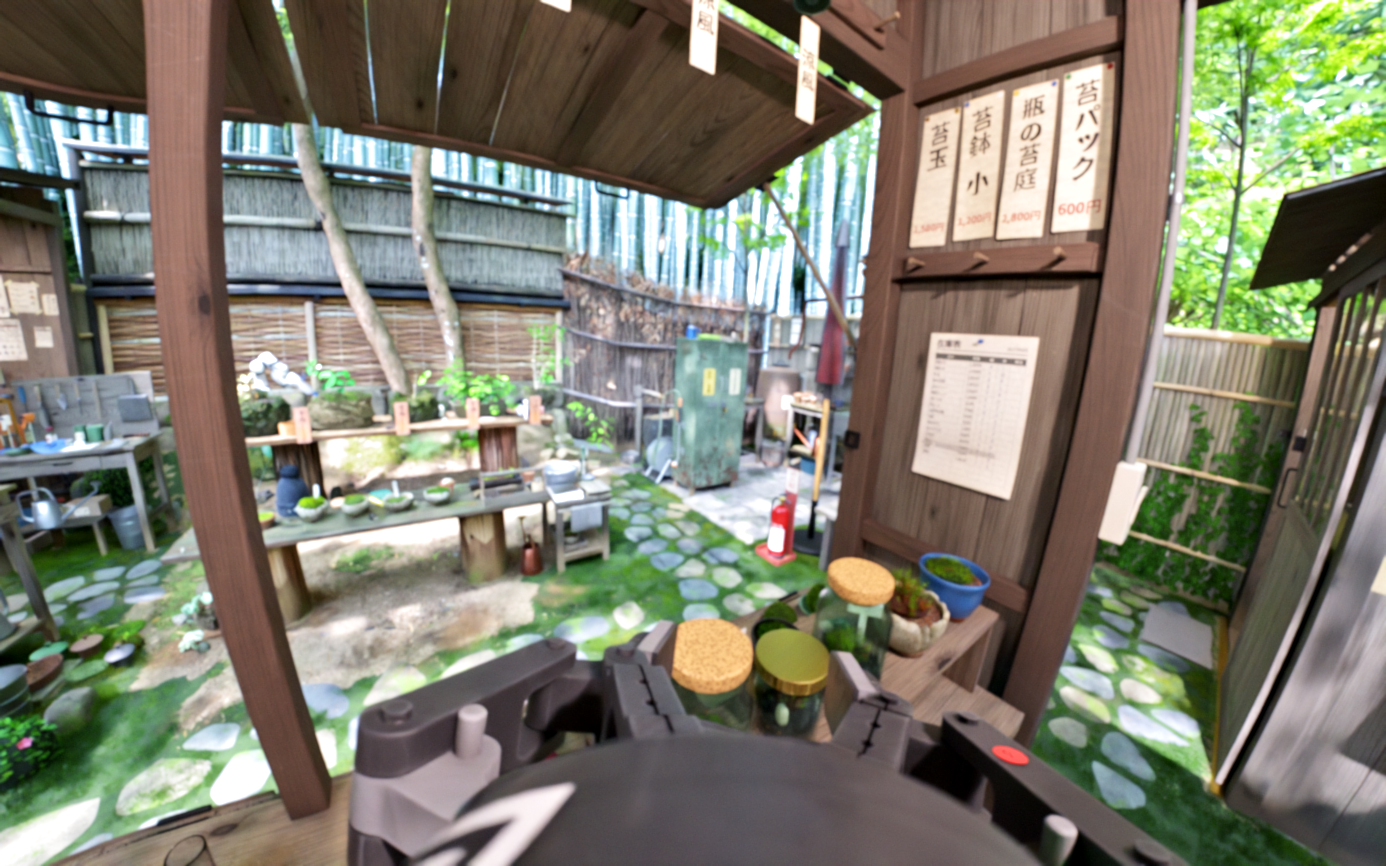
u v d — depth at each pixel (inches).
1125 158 21.44
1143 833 2.16
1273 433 84.36
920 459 36.54
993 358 30.93
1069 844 2.21
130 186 101.53
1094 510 24.79
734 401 159.55
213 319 13.26
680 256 280.40
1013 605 29.90
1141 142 20.64
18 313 85.69
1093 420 24.53
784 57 28.53
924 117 33.06
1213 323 99.22
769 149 41.37
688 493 162.09
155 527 99.70
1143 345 22.28
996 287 30.26
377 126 31.78
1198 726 60.92
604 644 80.13
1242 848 41.33
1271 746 43.68
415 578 95.08
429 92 29.27
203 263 12.66
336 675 64.93
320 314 144.25
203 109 11.49
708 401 152.41
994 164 29.09
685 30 26.27
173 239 11.91
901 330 37.08
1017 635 30.73
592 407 205.75
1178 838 44.00
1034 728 28.21
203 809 16.54
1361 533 37.15
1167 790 50.76
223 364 14.01
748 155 42.37
